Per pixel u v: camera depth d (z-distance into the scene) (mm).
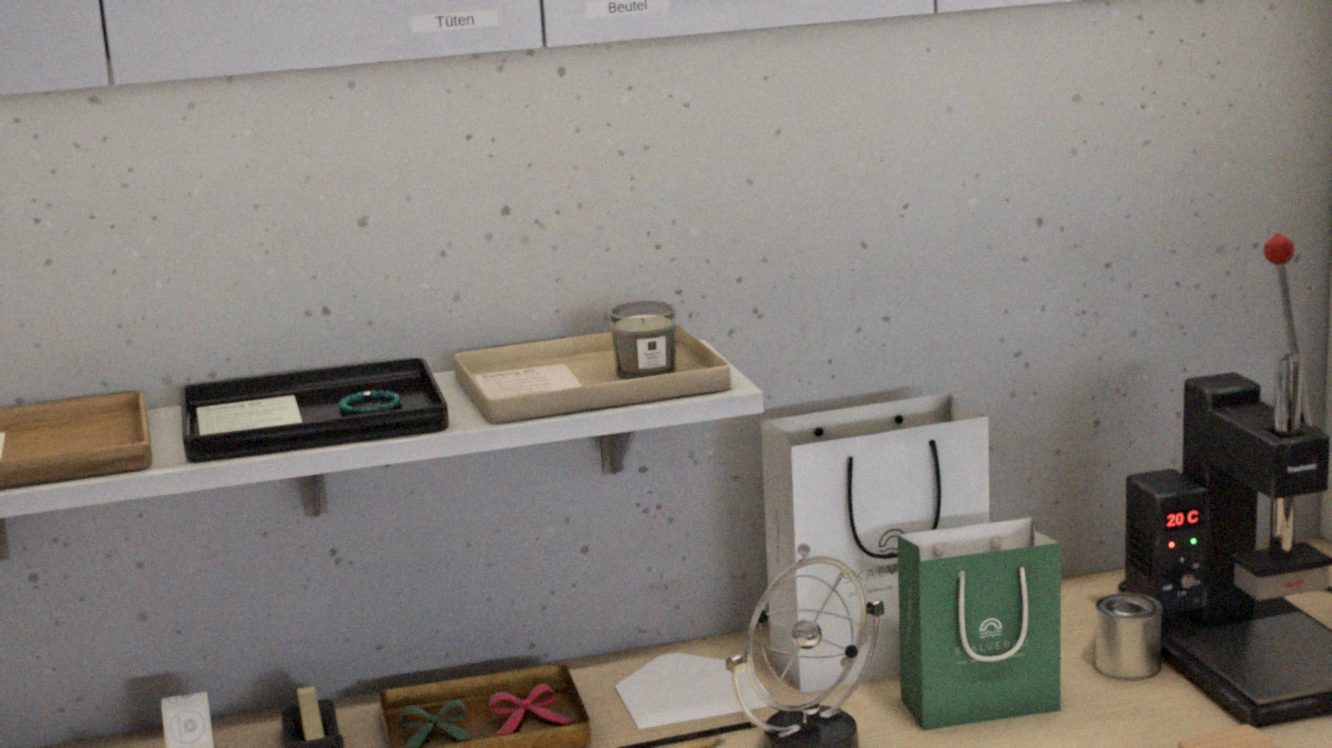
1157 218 2453
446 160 2197
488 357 2237
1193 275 2488
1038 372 2464
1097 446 2514
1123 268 2459
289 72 2128
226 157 2133
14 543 2179
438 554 2314
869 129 2322
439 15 1686
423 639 2337
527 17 1707
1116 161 2418
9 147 2071
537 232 2246
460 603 2337
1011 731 2152
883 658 2291
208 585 2250
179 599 2245
